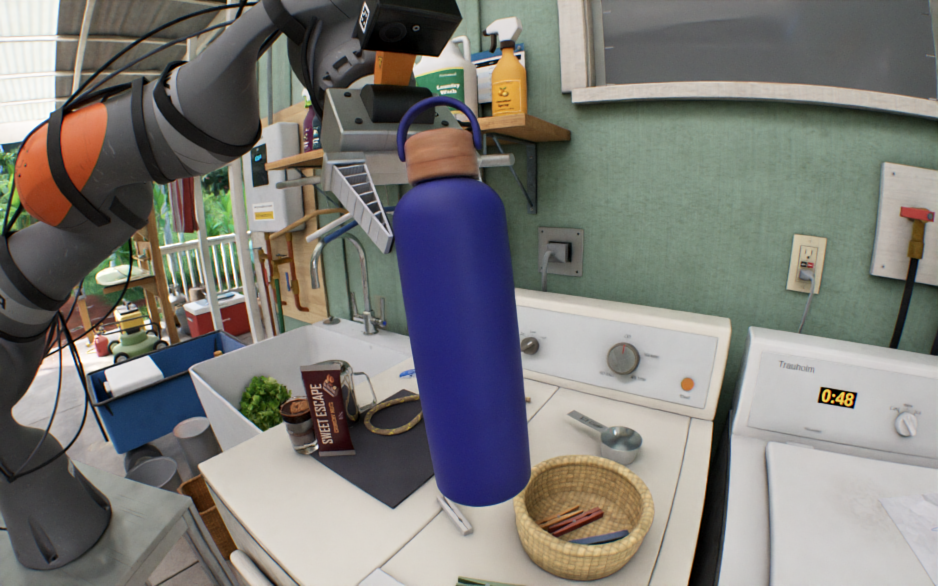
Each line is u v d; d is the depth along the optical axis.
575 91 0.760
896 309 0.504
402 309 1.263
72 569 0.379
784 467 0.432
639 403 0.688
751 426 0.547
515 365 0.242
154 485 1.377
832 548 0.282
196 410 1.726
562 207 0.884
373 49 0.250
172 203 1.762
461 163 0.222
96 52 2.026
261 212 1.473
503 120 0.659
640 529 0.335
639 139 0.741
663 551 0.369
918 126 0.399
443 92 0.782
